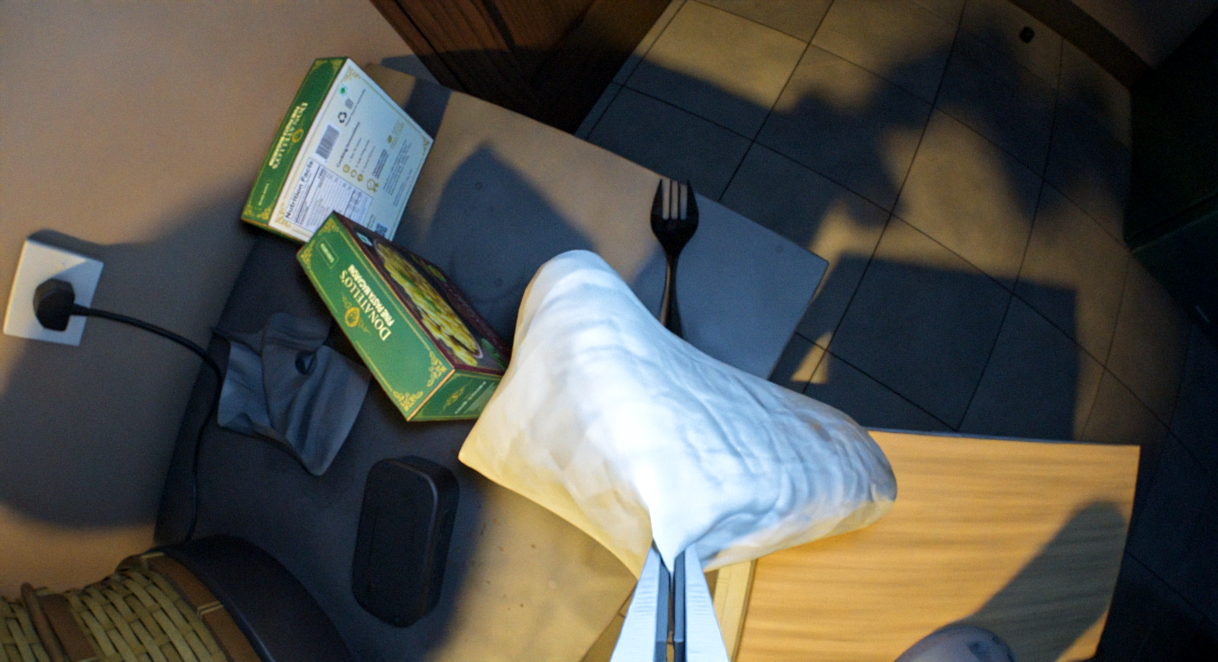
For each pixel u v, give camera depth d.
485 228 0.373
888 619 0.311
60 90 0.172
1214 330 0.509
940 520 0.315
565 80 0.799
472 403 0.272
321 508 0.370
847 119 0.845
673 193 0.348
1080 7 0.634
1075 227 0.718
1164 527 0.569
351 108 0.293
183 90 0.279
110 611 0.190
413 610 0.306
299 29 0.347
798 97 0.870
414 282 0.278
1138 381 0.643
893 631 0.309
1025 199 0.751
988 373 0.733
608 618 0.315
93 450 0.320
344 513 0.365
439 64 0.534
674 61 0.930
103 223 0.264
